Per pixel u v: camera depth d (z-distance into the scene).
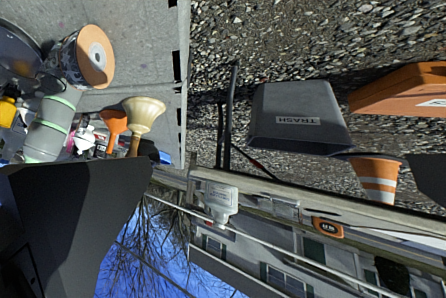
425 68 0.577
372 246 6.475
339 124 0.674
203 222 2.211
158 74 0.193
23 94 0.524
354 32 0.579
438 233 0.388
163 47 0.154
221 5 0.639
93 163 0.058
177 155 0.553
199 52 0.875
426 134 0.868
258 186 0.595
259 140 0.941
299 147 0.834
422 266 6.648
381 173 1.138
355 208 0.462
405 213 0.419
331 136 0.672
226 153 0.788
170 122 0.313
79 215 0.051
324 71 0.742
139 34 0.150
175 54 0.157
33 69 0.252
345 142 0.644
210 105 1.309
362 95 0.736
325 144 0.775
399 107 0.670
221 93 1.125
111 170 0.063
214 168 0.732
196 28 0.766
